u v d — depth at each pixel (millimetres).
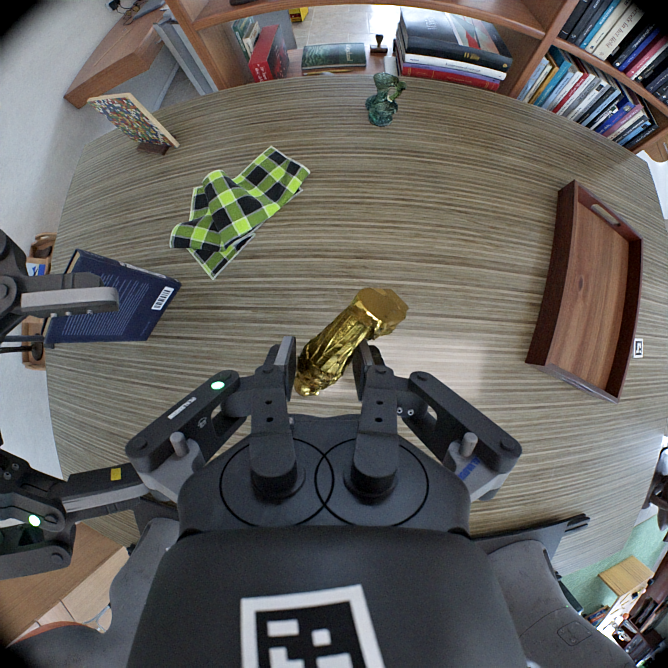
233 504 56
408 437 431
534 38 246
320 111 434
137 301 375
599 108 333
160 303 436
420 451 75
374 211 430
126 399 476
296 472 63
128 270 316
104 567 736
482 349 419
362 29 1230
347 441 78
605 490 390
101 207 481
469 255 418
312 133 436
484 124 406
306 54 556
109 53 563
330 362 131
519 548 359
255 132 445
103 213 480
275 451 63
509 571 324
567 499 402
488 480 68
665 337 369
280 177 438
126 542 494
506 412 416
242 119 447
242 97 447
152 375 468
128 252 472
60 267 496
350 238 434
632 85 195
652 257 369
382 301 147
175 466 70
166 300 446
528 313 410
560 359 388
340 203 434
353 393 437
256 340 449
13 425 666
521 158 402
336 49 548
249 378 117
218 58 405
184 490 57
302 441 78
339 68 564
